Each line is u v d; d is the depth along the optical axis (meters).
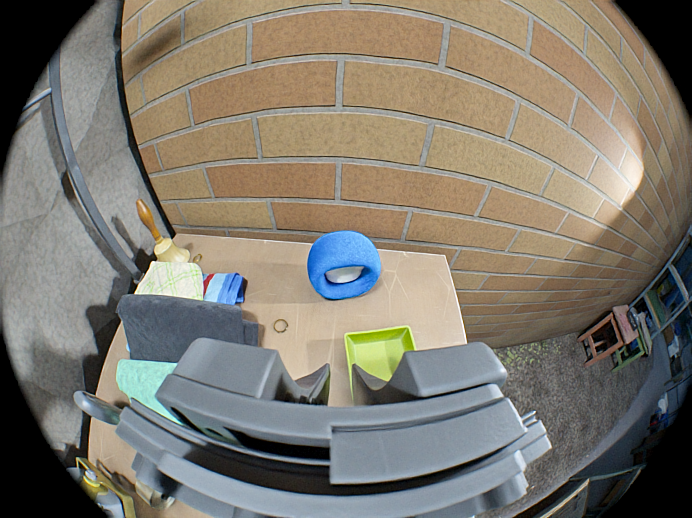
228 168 0.304
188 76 0.171
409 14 0.129
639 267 0.369
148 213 0.232
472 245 0.398
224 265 0.332
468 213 0.343
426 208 0.345
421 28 0.142
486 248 0.400
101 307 0.198
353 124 0.253
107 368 0.137
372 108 0.234
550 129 0.195
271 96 0.221
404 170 0.299
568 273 0.442
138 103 0.173
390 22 0.142
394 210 0.355
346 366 0.234
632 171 0.150
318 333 0.263
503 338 0.819
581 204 0.272
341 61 0.188
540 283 0.483
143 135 0.226
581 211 0.284
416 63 0.181
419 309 0.297
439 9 0.115
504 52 0.136
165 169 0.292
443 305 0.302
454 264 0.444
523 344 0.941
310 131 0.262
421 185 0.315
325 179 0.320
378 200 0.343
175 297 0.194
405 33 0.151
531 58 0.126
